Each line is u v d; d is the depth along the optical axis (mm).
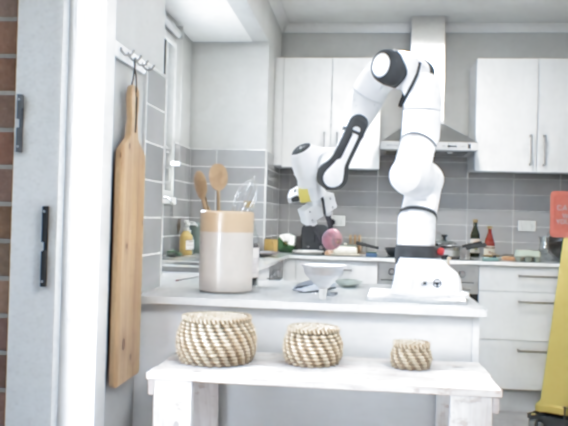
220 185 2176
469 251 4803
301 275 4328
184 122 4252
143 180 1876
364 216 4882
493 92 4497
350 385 1551
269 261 3613
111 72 1681
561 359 3803
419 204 2065
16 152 1619
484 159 4496
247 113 4360
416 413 1849
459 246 4412
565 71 4452
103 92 1637
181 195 4195
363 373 1649
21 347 1611
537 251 4247
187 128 4326
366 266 4287
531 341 4177
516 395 4229
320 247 4557
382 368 1711
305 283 2176
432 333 1848
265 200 4339
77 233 1609
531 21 4722
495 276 4205
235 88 4370
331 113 4695
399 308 1838
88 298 1631
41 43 1617
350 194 4894
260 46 4358
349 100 2218
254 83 4358
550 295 4169
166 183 3991
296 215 4932
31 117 1617
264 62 4353
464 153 4554
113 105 1700
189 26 4045
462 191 4814
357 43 4914
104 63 1638
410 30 4798
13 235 1617
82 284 1633
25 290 1612
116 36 1741
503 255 4578
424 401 1848
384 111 4887
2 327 1653
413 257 2005
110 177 1692
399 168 1960
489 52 4818
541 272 4177
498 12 4542
